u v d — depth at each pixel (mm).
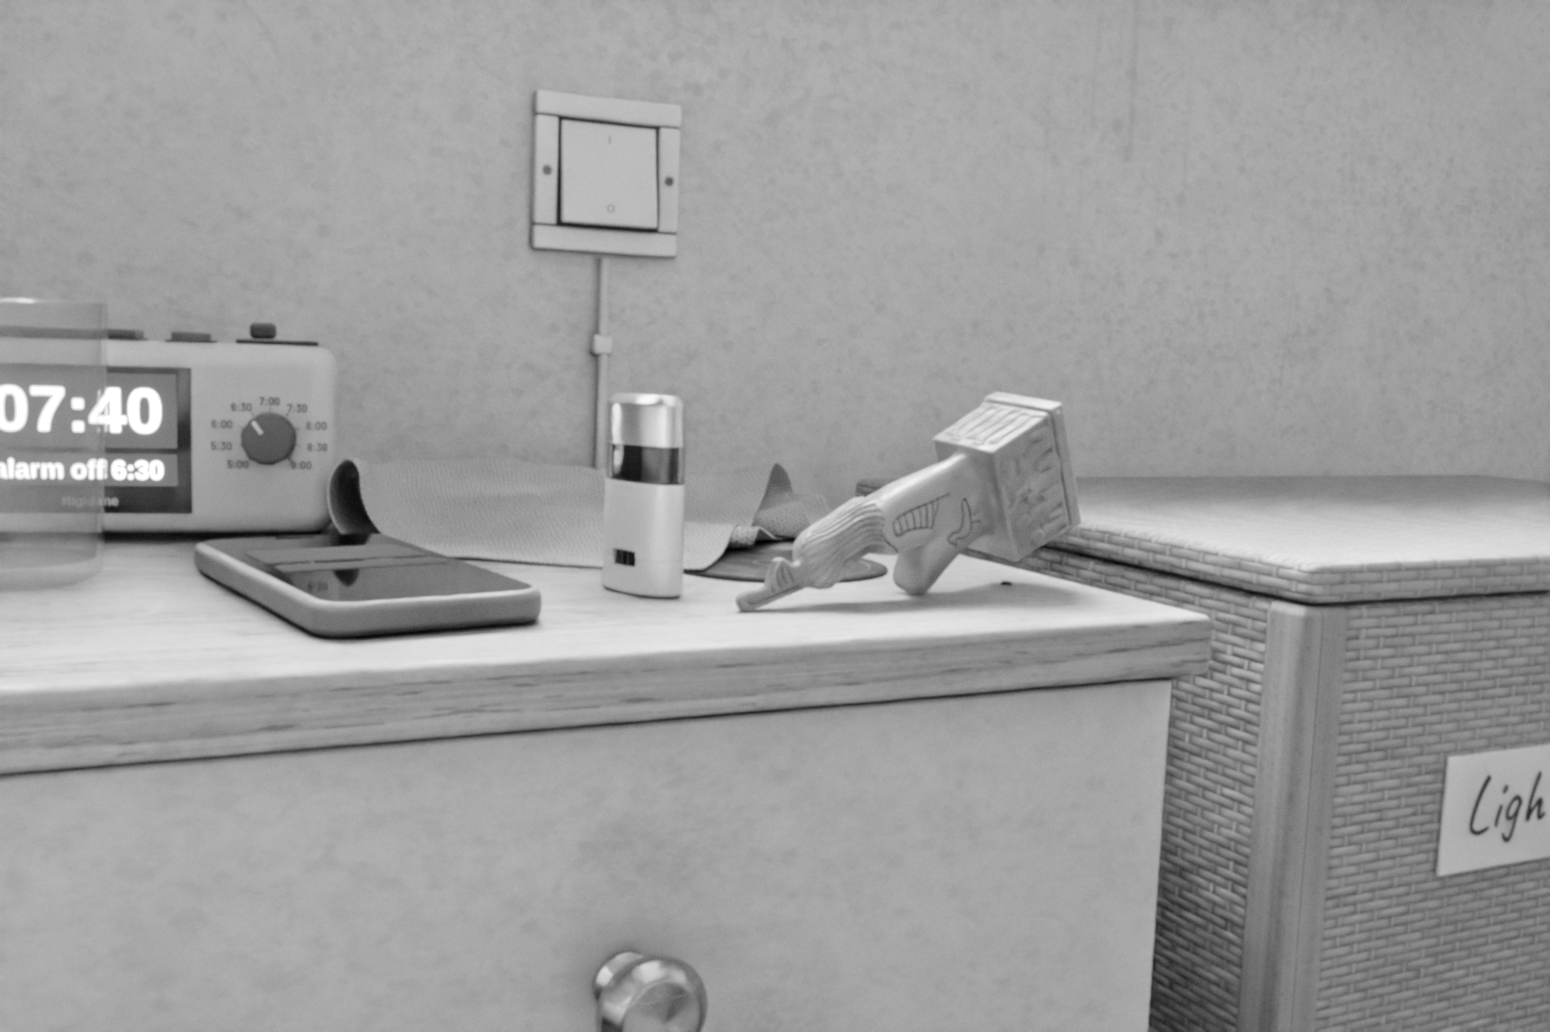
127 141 723
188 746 385
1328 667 569
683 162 851
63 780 382
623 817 453
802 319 897
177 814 395
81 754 374
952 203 934
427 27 779
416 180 786
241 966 407
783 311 890
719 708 453
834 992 495
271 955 411
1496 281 1162
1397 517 750
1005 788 517
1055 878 532
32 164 706
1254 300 1054
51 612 463
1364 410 1115
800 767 479
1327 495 866
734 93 860
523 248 816
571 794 445
